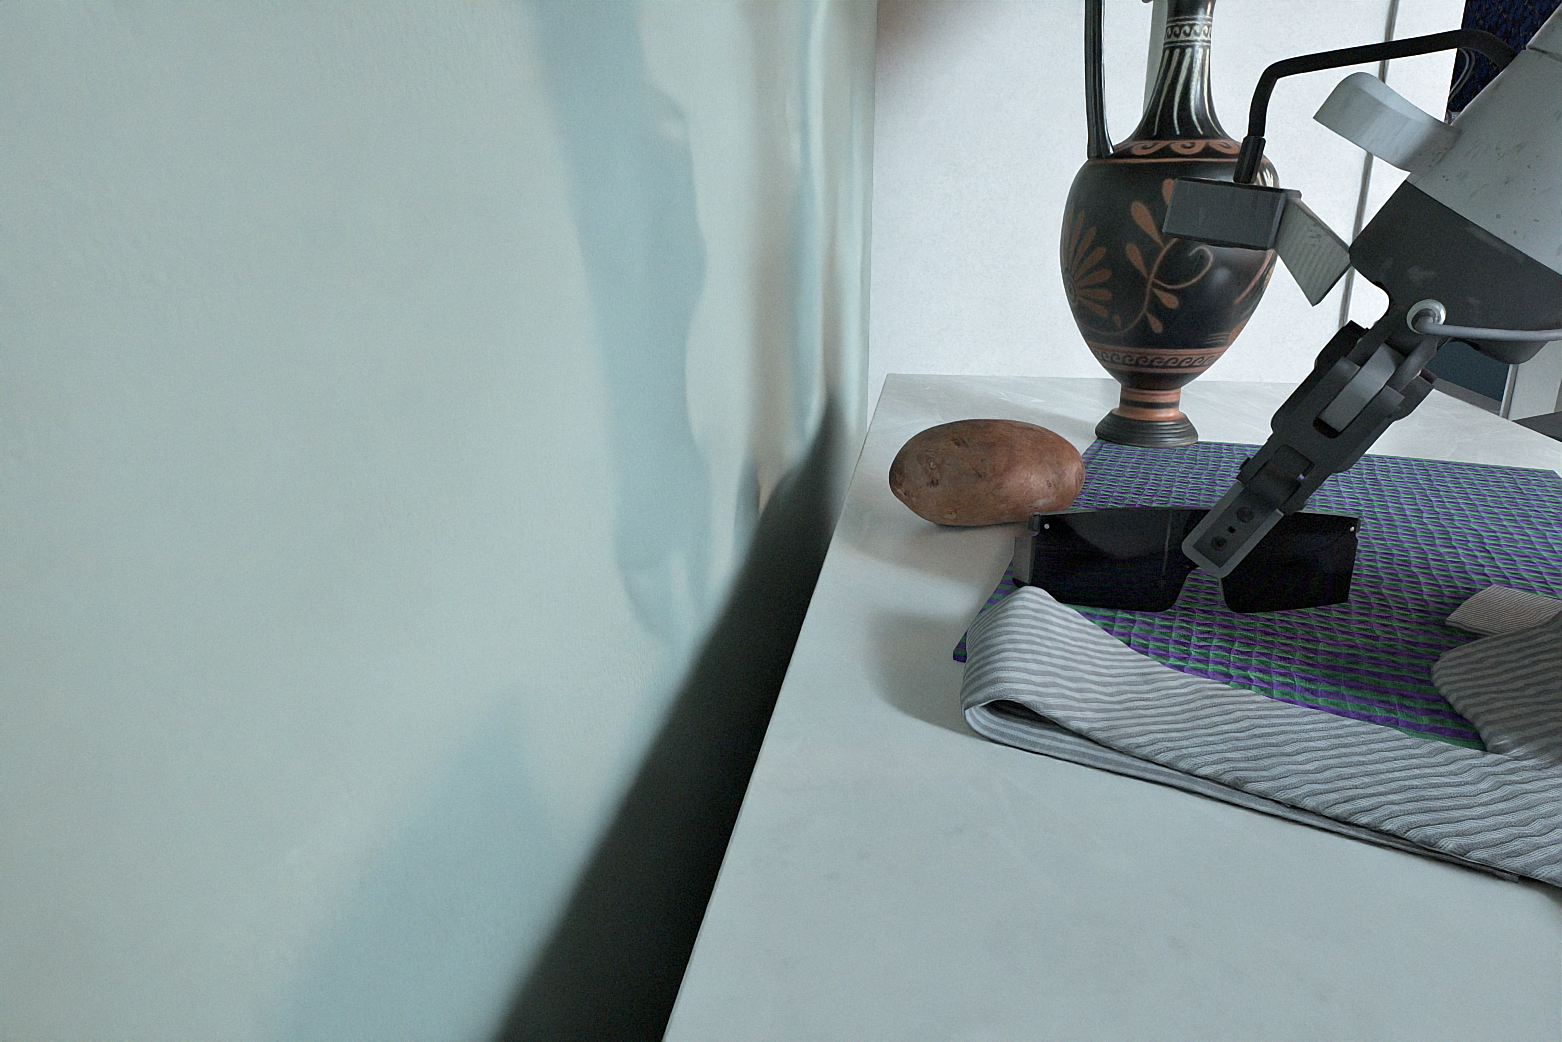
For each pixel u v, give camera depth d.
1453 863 0.286
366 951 0.201
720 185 0.479
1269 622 0.438
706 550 0.484
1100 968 0.248
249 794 0.164
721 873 0.284
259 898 0.167
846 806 0.314
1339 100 0.357
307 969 0.182
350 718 0.191
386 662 0.203
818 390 0.897
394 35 0.196
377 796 0.202
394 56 0.196
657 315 0.384
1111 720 0.347
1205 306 0.671
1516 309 0.354
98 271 0.130
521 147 0.256
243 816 0.163
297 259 0.170
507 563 0.259
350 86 0.182
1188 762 0.323
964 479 0.535
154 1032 0.146
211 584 0.153
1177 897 0.273
